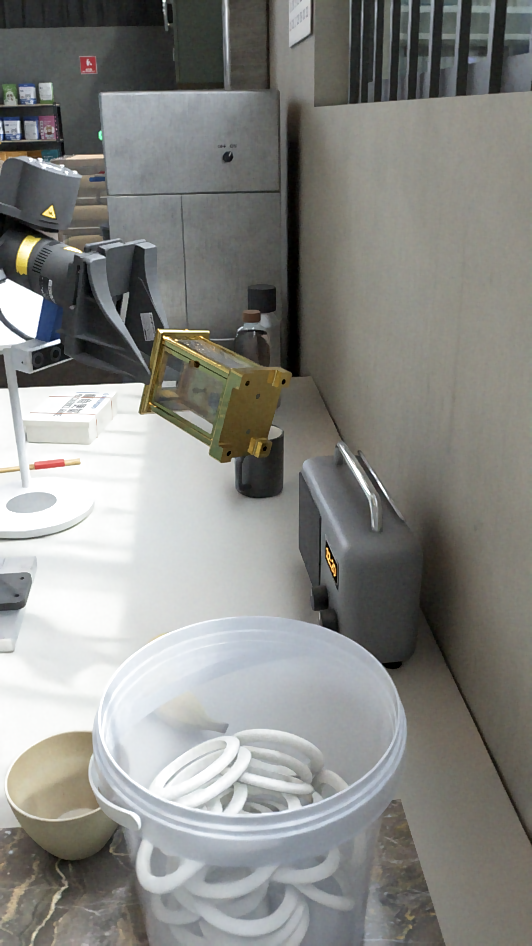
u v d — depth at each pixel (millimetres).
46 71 10568
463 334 786
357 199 1260
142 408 768
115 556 1103
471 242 750
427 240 892
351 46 1468
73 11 10350
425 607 974
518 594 676
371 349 1212
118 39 10491
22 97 10405
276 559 1090
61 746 685
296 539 1140
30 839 667
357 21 1453
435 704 818
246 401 709
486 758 747
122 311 1960
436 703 819
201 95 1784
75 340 757
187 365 760
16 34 10364
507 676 710
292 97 1980
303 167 1848
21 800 652
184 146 1824
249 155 1843
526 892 616
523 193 625
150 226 1887
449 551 866
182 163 1838
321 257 1649
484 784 718
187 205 1875
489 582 746
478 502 766
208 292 1960
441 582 902
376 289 1158
